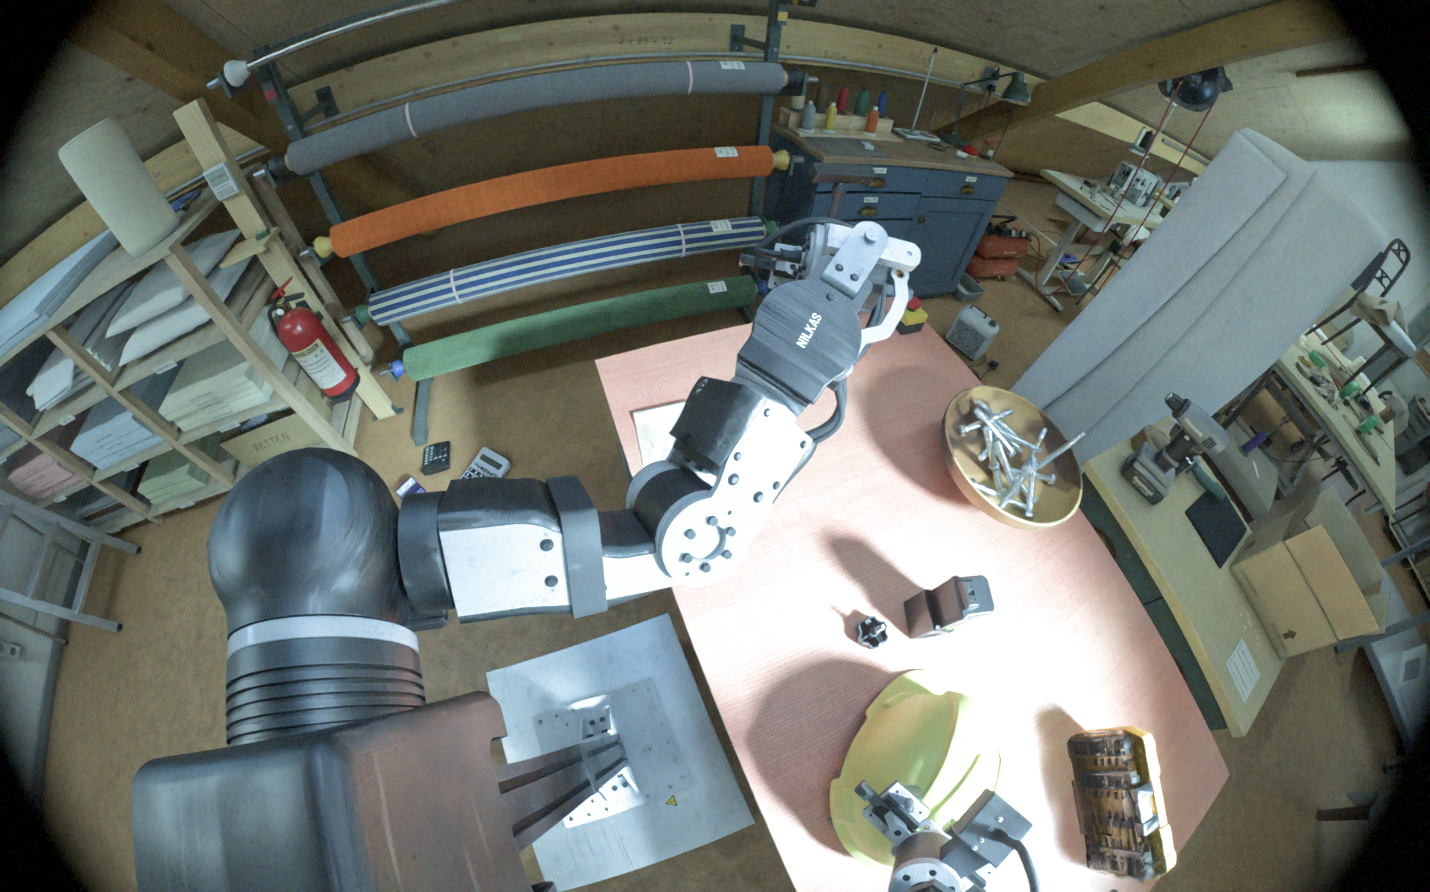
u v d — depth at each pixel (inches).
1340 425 35.82
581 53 47.98
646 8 46.15
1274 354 28.75
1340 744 29.10
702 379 11.32
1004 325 88.67
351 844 3.01
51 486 31.01
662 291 63.71
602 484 60.77
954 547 26.72
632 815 24.68
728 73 38.60
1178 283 35.13
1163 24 35.30
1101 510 30.47
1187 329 35.54
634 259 55.18
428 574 7.30
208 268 34.21
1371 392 48.07
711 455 9.41
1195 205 30.76
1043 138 110.34
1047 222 133.96
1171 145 84.92
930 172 60.99
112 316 30.82
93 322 29.30
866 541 26.87
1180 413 23.51
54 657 28.47
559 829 23.64
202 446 51.35
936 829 10.31
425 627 8.54
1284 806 27.16
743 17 49.28
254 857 2.45
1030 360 82.23
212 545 5.05
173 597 42.58
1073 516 28.25
